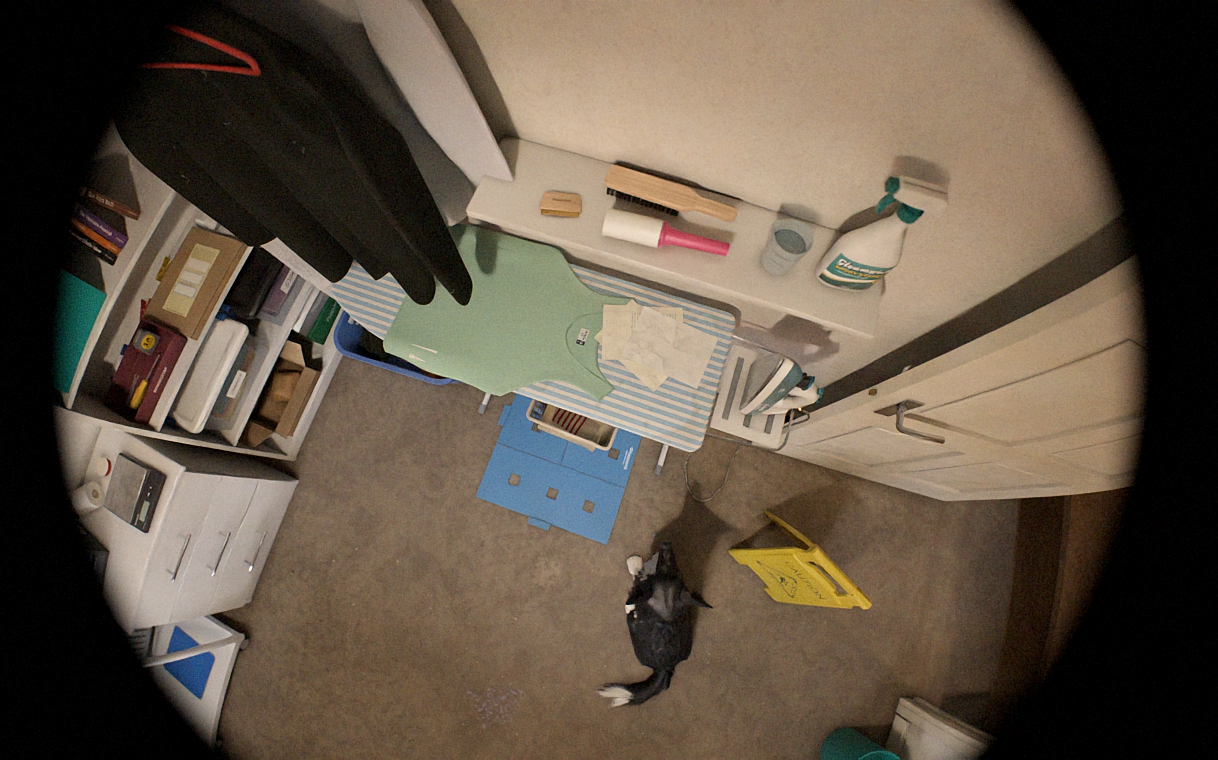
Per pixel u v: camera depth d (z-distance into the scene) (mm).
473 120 765
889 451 1466
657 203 859
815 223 876
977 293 878
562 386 1193
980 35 453
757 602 1843
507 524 1936
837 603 1390
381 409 2072
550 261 1281
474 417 2059
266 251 1623
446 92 714
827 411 1322
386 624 1827
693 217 879
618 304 1249
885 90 575
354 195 760
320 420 2060
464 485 1980
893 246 692
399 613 1839
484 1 650
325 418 2062
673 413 1172
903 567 1866
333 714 1723
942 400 946
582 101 787
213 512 1503
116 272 1058
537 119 865
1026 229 682
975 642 1767
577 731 1715
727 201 888
